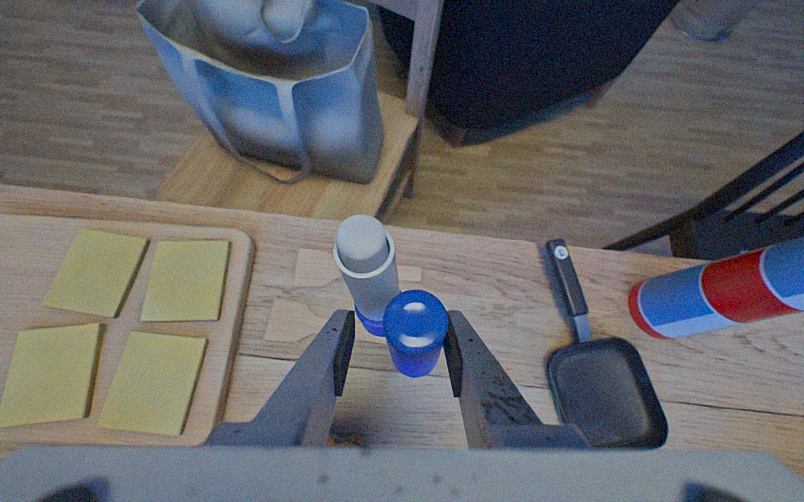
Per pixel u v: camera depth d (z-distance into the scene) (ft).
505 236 3.904
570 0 2.433
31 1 4.830
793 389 1.125
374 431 1.044
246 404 1.056
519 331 1.156
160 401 0.974
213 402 1.000
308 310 1.142
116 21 4.762
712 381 1.125
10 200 1.247
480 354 0.314
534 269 1.230
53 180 3.938
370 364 1.105
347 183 2.373
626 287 1.220
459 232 3.901
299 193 2.335
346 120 1.790
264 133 1.939
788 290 0.750
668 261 1.258
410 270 1.199
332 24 1.911
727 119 4.568
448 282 1.203
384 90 4.529
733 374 1.134
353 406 1.064
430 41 2.037
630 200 4.114
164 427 0.953
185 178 2.342
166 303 1.064
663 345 1.158
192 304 1.066
